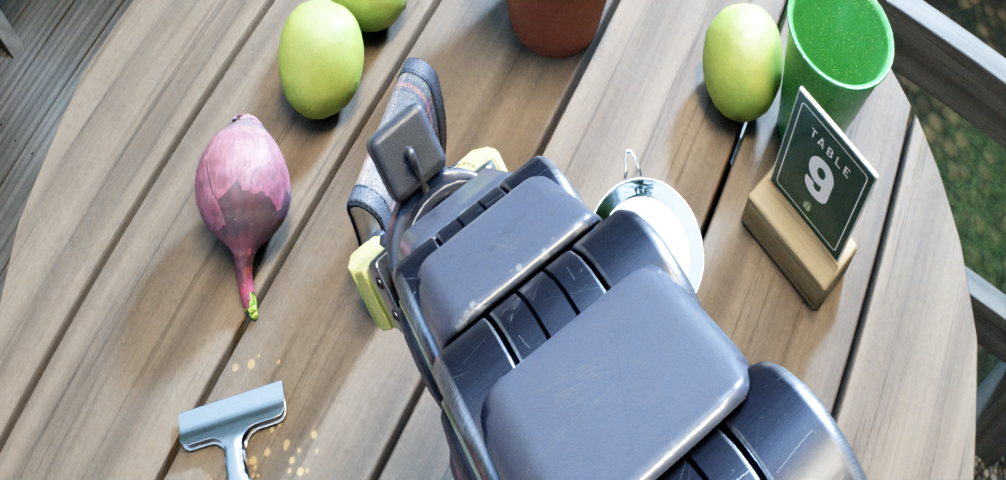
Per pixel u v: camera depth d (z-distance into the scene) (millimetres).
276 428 582
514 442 159
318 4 640
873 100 675
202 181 586
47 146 1811
